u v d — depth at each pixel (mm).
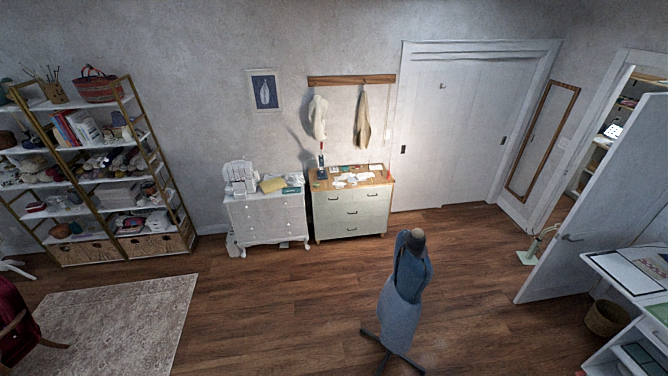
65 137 2211
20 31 2027
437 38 2550
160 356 2237
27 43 2074
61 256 2856
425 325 2468
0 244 3043
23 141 2341
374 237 3391
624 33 2238
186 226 3151
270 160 2997
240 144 2835
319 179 2909
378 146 3118
